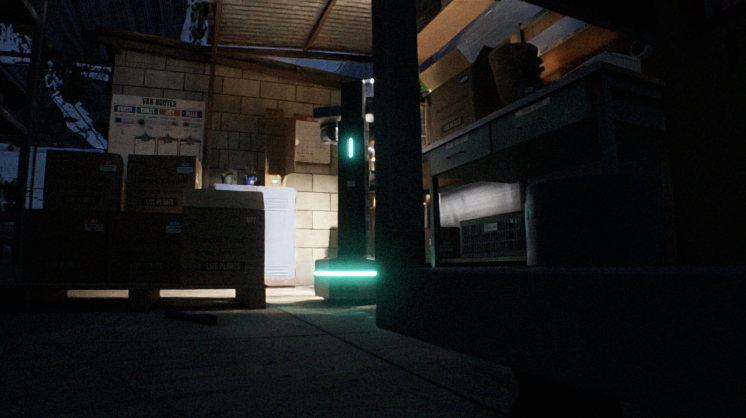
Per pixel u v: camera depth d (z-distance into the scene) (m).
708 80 0.213
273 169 4.280
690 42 0.222
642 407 0.547
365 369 0.838
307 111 4.678
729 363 0.112
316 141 4.672
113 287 1.805
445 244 2.613
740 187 0.199
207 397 0.641
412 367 0.848
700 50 0.217
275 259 3.932
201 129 4.162
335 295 2.290
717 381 0.115
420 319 0.288
